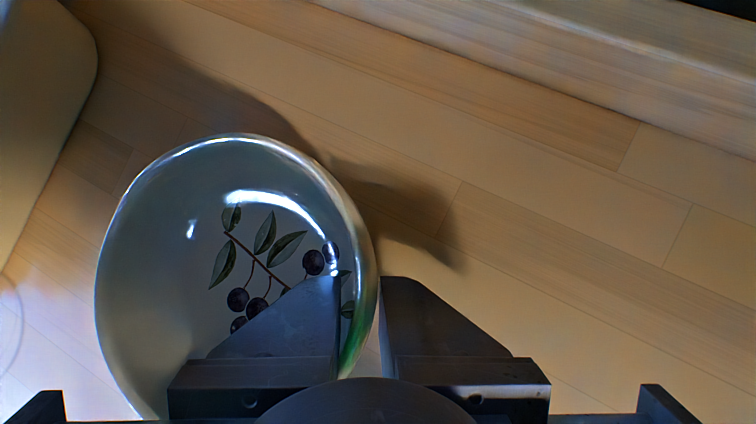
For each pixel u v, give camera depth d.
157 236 0.206
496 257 0.194
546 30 0.157
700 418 0.168
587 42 0.152
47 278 0.254
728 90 0.141
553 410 0.181
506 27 0.168
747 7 0.264
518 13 0.156
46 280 0.254
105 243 0.186
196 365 0.103
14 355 0.254
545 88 0.198
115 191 0.250
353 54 0.223
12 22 0.191
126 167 0.250
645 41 0.142
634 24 0.144
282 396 0.097
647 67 0.150
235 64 0.240
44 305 0.253
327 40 0.228
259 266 0.214
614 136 0.188
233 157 0.193
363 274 0.156
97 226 0.250
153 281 0.206
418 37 0.215
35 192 0.255
